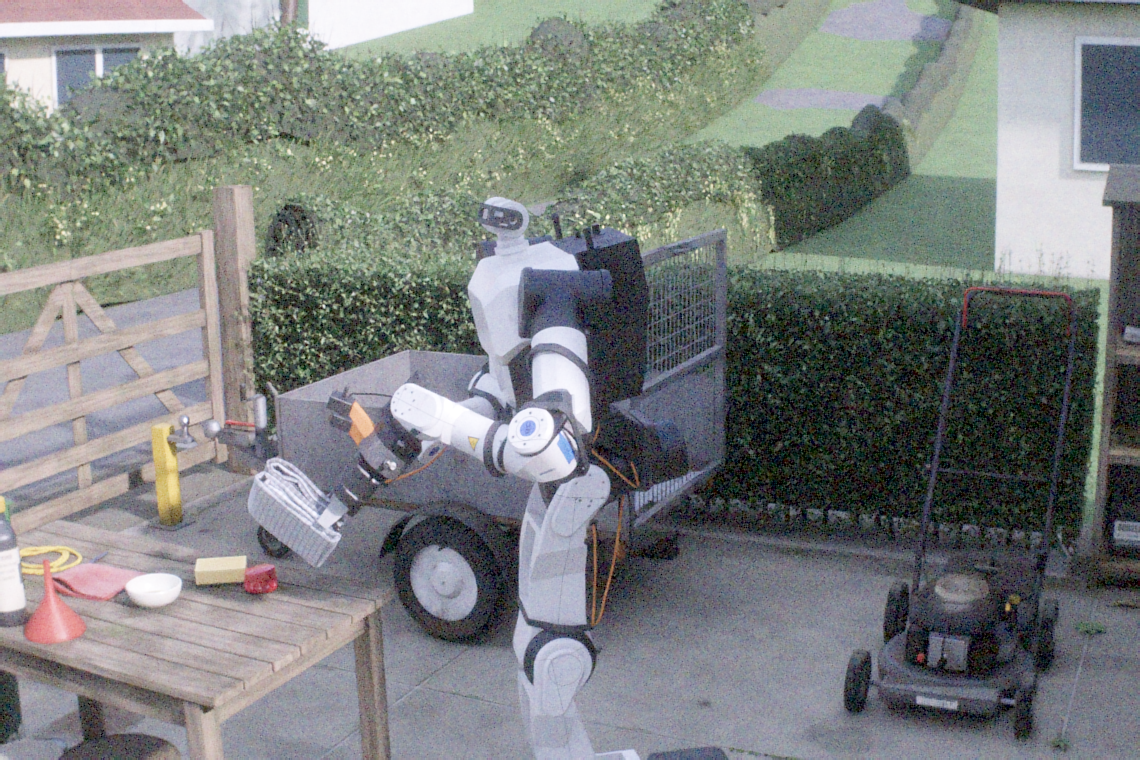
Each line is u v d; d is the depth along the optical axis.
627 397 2.540
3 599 2.426
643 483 2.603
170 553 2.858
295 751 3.570
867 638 4.239
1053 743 3.477
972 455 4.799
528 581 2.697
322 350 5.961
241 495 5.839
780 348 5.045
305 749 3.583
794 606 4.524
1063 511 4.714
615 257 2.653
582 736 2.689
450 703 3.864
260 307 6.002
